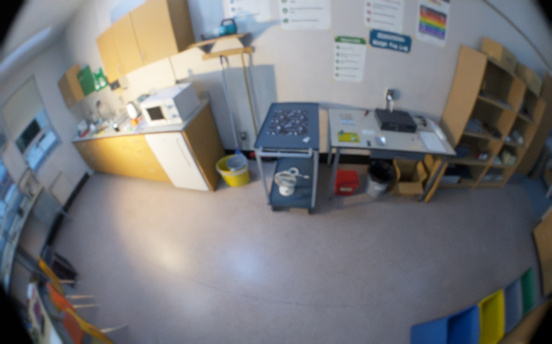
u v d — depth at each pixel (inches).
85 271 47.34
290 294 49.69
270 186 82.37
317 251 59.52
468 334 15.35
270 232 66.49
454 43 37.99
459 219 56.06
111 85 66.84
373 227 62.98
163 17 39.69
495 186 59.96
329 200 74.24
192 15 49.11
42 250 39.80
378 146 51.59
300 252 59.92
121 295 44.40
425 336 24.73
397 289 44.71
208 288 51.60
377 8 40.35
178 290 50.20
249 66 62.79
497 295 17.08
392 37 45.81
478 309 17.45
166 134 60.38
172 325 40.27
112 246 60.51
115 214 74.46
